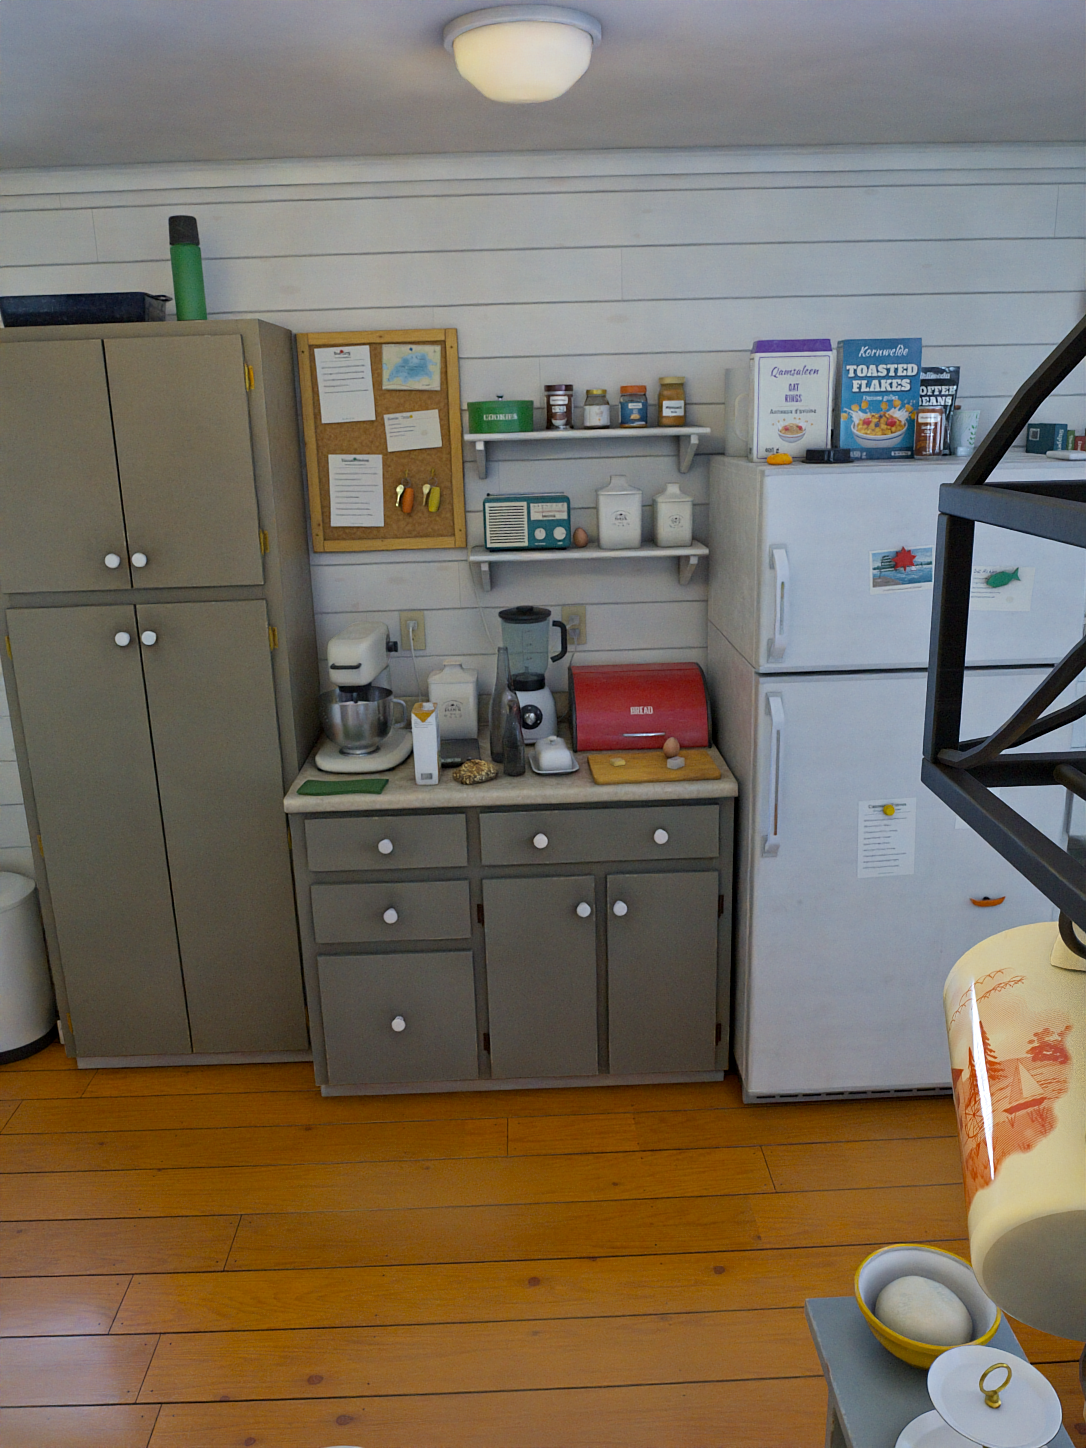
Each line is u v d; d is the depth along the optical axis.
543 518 3.057
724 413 3.144
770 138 2.855
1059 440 3.004
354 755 2.956
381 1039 2.957
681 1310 2.319
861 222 3.015
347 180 2.946
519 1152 2.835
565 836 2.813
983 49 2.144
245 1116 3.011
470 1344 2.249
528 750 3.088
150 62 2.080
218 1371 2.198
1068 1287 0.324
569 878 2.845
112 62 2.070
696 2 1.859
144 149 2.760
